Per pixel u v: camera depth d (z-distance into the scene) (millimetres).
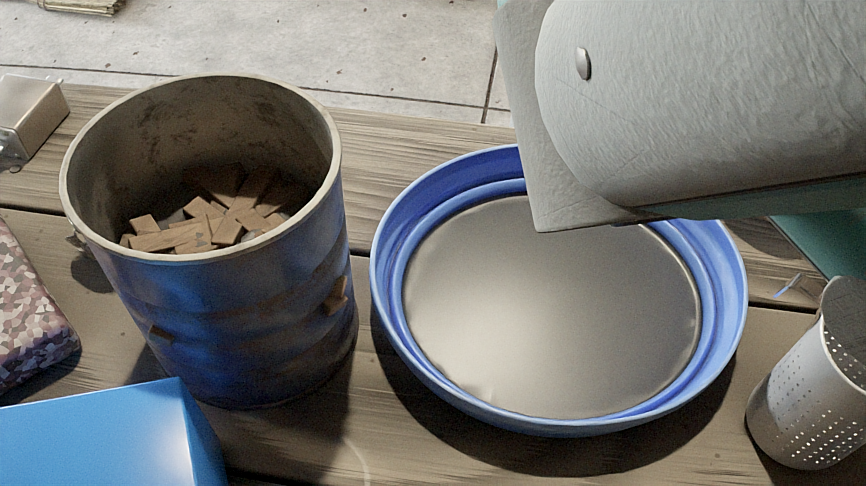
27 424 272
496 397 365
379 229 386
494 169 435
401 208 408
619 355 379
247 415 358
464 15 1941
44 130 460
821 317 295
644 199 51
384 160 461
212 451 317
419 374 343
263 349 312
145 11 1937
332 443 351
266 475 342
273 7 1948
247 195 341
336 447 350
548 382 369
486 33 1896
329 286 313
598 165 51
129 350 377
